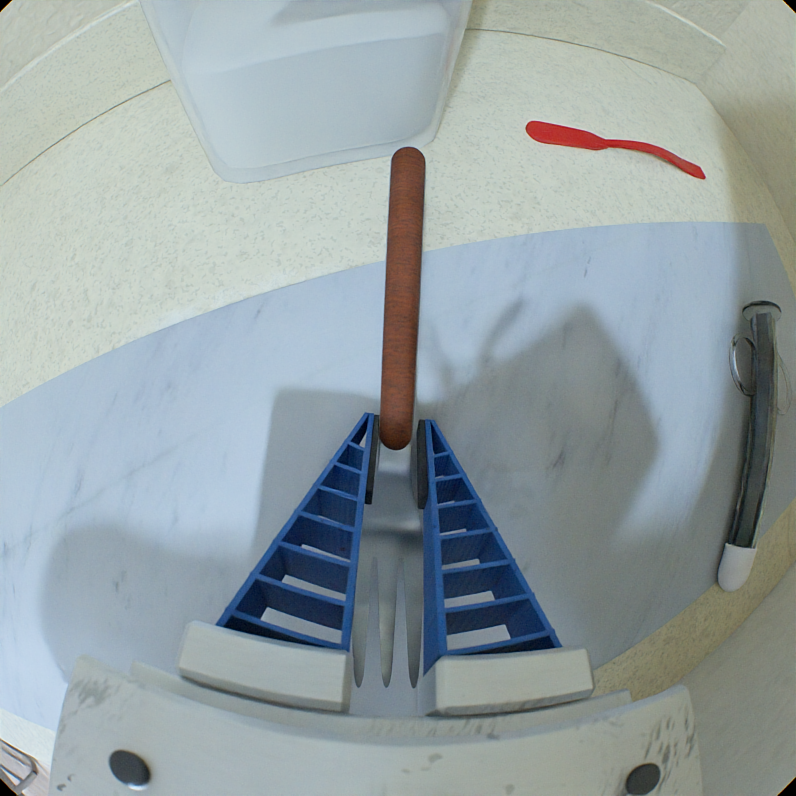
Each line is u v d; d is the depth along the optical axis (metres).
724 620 0.135
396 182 0.132
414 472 0.129
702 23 0.124
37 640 0.099
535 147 0.158
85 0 0.055
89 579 0.110
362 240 0.142
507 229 0.149
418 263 0.127
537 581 0.128
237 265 0.136
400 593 0.123
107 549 0.114
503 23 0.166
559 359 0.139
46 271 0.128
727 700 0.090
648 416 0.140
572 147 0.161
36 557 0.107
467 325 0.138
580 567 0.130
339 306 0.134
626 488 0.135
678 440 0.141
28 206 0.130
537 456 0.134
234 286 0.135
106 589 0.111
